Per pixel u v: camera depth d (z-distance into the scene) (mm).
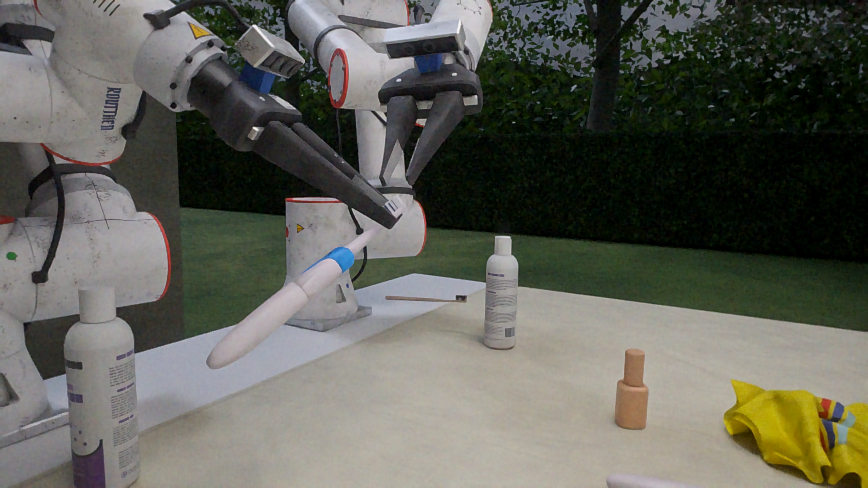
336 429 607
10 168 2570
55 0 462
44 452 548
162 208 3256
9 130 482
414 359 833
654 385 752
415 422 627
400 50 624
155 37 463
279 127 464
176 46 465
